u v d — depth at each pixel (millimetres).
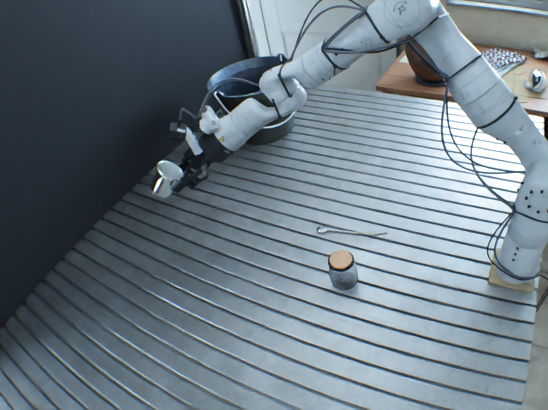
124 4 976
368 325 778
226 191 1136
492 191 745
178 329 780
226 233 1000
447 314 788
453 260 901
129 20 1012
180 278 882
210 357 718
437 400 640
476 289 832
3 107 691
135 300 825
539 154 673
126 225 1030
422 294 832
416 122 1392
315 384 676
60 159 887
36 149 807
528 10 2037
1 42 645
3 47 654
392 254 927
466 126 1351
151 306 814
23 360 654
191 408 635
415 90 1807
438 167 1186
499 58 2009
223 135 741
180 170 803
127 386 648
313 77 693
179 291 852
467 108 633
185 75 1309
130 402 620
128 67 1057
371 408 635
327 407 638
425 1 556
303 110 1493
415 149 1257
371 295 837
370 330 768
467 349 730
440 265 892
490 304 798
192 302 827
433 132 1337
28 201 801
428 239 958
